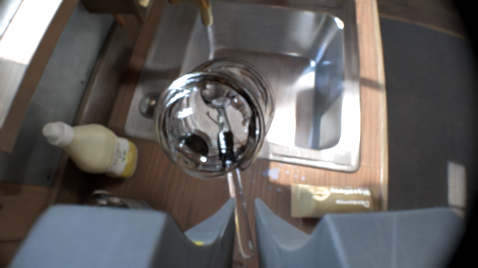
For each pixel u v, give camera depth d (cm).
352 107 47.9
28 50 24.3
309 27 61.1
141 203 41.0
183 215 44.2
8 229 30.1
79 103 43.2
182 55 54.9
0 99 22.6
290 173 45.0
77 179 43.2
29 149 33.0
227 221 9.1
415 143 131.0
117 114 51.8
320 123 59.5
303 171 44.9
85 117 43.2
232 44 73.5
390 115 137.6
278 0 58.2
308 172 44.8
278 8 57.6
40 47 24.8
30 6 26.8
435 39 152.0
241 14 61.7
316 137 60.7
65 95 39.1
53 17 25.8
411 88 141.8
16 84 23.0
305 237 7.0
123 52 52.4
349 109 47.8
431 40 151.9
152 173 47.1
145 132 49.6
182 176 46.4
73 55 39.3
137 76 54.4
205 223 8.7
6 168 29.3
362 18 54.9
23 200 32.8
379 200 42.1
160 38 57.0
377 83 49.3
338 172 44.3
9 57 24.4
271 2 57.9
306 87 68.6
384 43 153.4
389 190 124.4
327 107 56.6
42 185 36.4
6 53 24.6
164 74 53.7
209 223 8.7
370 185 43.1
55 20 26.1
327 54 62.2
